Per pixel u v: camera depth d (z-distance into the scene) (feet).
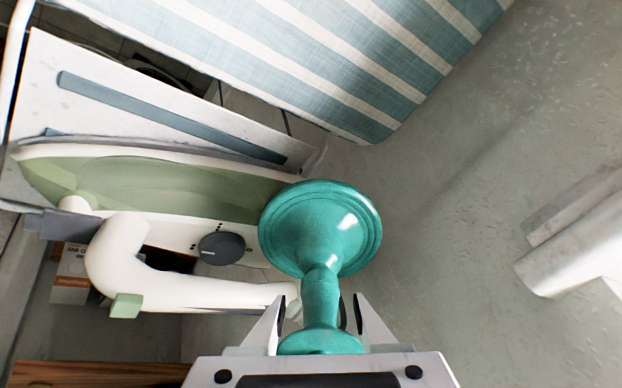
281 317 0.638
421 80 1.124
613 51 0.910
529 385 0.852
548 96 1.013
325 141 1.298
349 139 1.245
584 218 0.749
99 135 1.062
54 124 1.005
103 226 0.919
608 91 0.894
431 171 1.277
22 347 2.139
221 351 2.159
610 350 0.753
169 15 0.829
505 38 1.182
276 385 0.330
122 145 1.064
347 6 0.910
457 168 1.192
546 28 1.075
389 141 1.497
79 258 2.399
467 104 1.232
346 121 1.171
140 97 1.010
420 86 1.139
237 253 1.128
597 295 0.797
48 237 0.899
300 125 2.167
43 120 0.990
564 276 0.765
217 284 0.970
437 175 1.250
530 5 1.141
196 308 0.930
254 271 2.110
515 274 0.951
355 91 1.097
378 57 1.033
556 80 1.007
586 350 0.785
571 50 0.997
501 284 0.973
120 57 3.592
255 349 0.498
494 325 0.956
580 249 0.738
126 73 0.954
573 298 0.832
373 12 0.936
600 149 0.873
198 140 1.157
